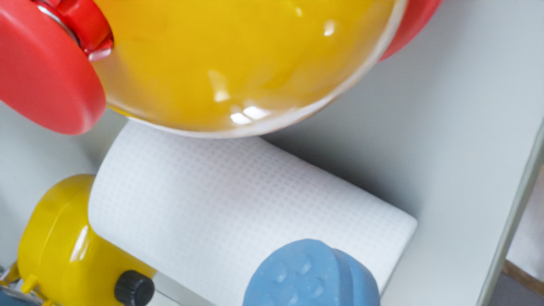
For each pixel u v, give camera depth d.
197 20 0.080
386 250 0.160
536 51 0.119
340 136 0.173
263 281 0.098
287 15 0.080
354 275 0.092
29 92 0.090
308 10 0.081
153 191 0.170
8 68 0.087
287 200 0.166
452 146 0.152
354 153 0.175
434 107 0.145
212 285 0.171
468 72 0.132
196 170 0.170
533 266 1.584
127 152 0.173
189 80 0.091
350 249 0.160
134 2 0.083
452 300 0.209
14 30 0.078
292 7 0.080
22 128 0.304
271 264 0.098
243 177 0.169
